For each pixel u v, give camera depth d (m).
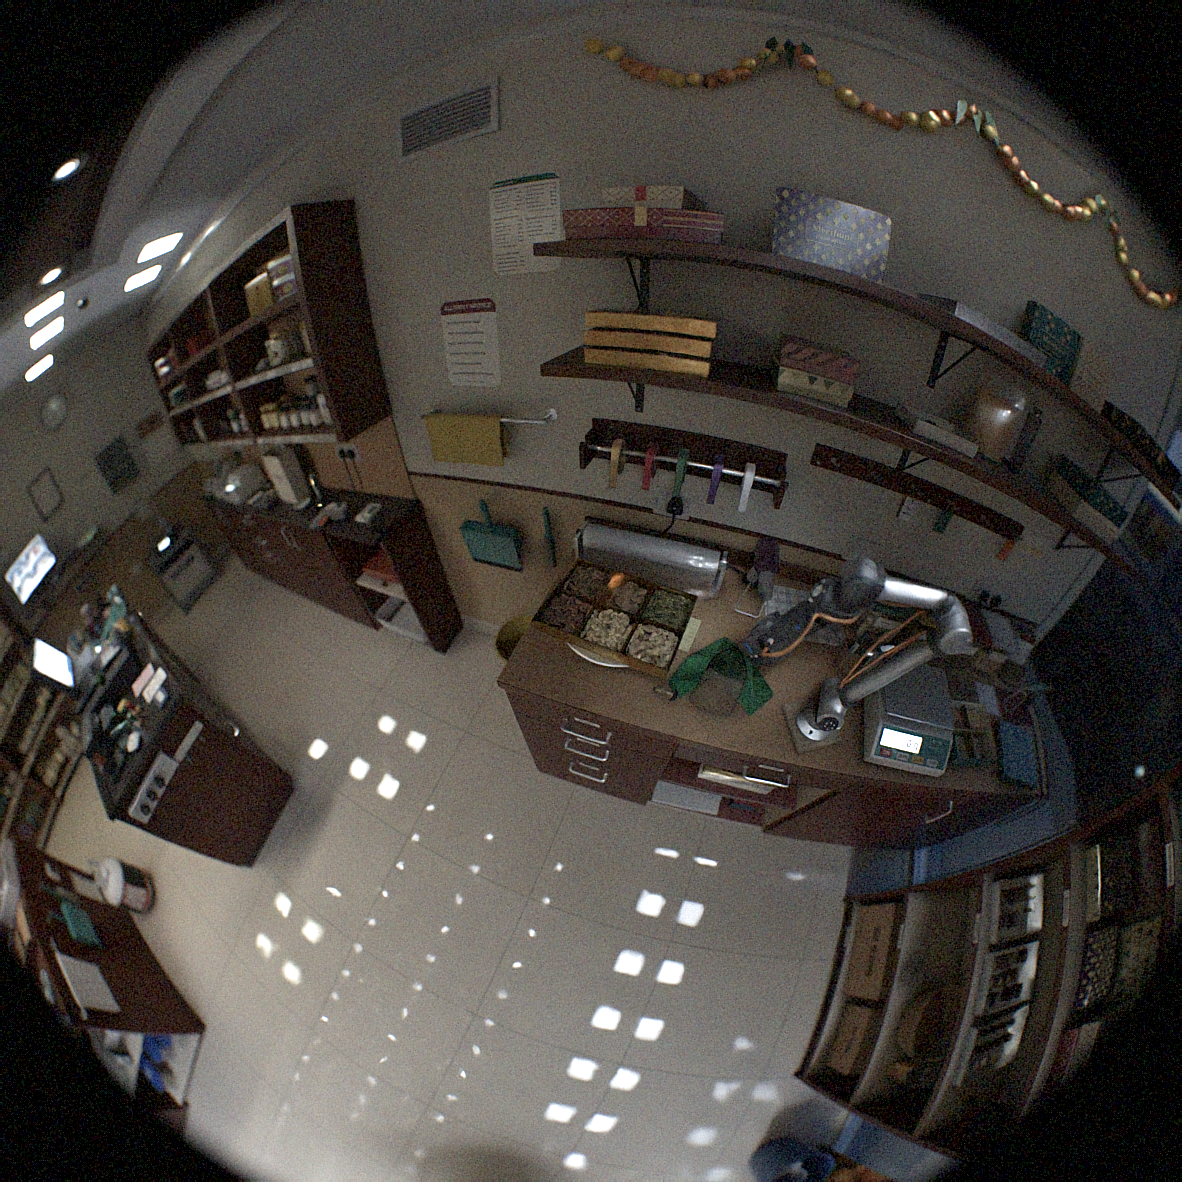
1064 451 0.487
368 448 1.464
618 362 0.736
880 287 0.405
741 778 1.079
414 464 1.466
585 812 1.522
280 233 0.601
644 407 1.017
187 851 1.044
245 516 1.834
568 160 0.542
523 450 1.258
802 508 1.052
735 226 0.580
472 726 1.807
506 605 1.950
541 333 0.940
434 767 1.646
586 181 0.582
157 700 0.802
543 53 0.269
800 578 1.204
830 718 0.729
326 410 1.150
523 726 1.201
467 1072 0.649
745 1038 0.749
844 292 0.586
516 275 0.823
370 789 1.536
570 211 0.497
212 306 0.771
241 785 1.132
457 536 1.699
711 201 0.550
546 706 1.014
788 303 0.674
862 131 0.256
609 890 1.280
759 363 0.813
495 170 0.584
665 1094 0.590
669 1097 0.576
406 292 0.918
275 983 0.731
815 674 0.962
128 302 0.730
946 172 0.222
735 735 0.856
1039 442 0.533
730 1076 0.619
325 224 0.627
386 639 2.175
